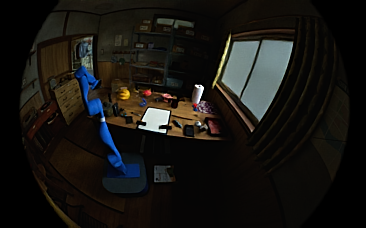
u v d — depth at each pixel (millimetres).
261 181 421
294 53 280
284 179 264
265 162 411
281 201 194
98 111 442
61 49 621
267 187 350
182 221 600
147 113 937
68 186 341
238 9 822
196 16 1660
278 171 332
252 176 518
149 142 1322
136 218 513
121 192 552
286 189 214
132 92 1231
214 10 1265
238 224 350
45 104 478
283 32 340
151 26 1498
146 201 729
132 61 2152
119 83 2175
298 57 242
